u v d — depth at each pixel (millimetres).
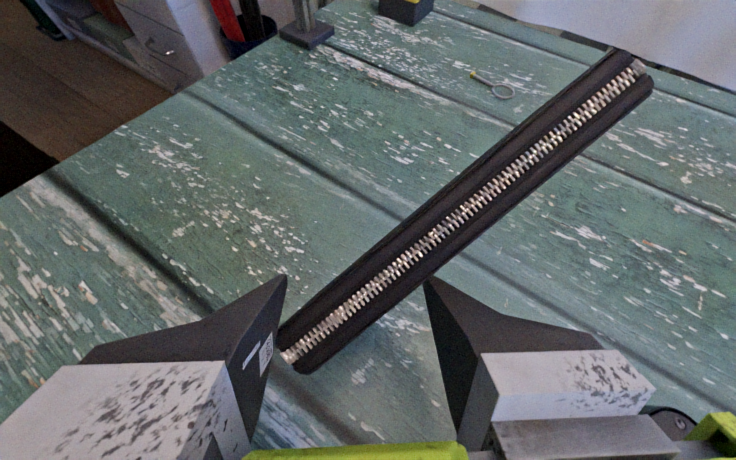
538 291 242
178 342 77
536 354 73
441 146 324
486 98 369
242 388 80
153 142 314
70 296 228
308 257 251
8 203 269
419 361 213
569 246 265
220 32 939
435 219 110
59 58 1601
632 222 280
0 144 947
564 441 64
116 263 243
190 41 950
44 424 55
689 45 393
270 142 319
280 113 343
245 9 852
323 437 188
